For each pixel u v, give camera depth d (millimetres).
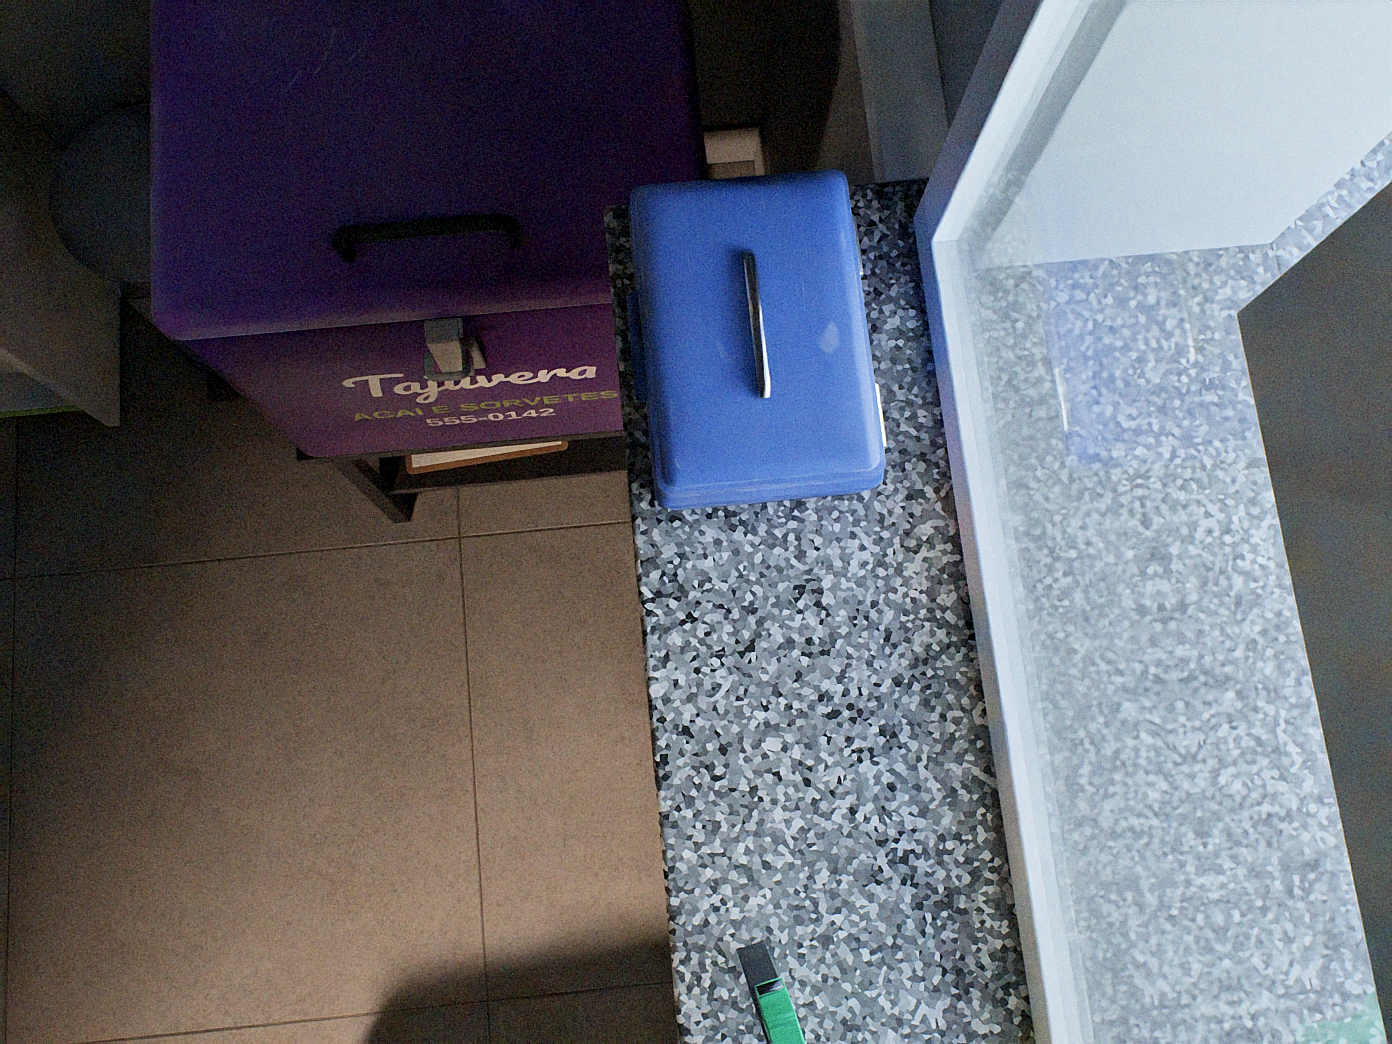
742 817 720
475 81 1048
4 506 1810
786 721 733
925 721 733
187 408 1845
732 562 753
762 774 726
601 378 1224
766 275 722
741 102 1787
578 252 1015
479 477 1687
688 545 755
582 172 1031
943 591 750
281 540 1803
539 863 1707
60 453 1828
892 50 830
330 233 1017
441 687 1759
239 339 1048
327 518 1811
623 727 1749
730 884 712
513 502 1818
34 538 1800
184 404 1846
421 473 1687
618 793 1729
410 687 1758
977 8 736
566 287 1013
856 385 707
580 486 1824
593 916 1693
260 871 1702
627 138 1038
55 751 1734
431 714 1750
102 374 1794
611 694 1759
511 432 1370
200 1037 1655
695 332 714
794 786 724
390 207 1022
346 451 1379
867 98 840
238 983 1670
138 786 1725
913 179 813
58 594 1783
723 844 717
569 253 1015
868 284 793
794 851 716
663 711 733
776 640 743
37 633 1770
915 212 805
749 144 1890
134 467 1825
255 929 1685
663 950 1684
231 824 1715
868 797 723
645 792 1729
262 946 1681
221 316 1004
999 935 707
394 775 1731
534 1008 1666
